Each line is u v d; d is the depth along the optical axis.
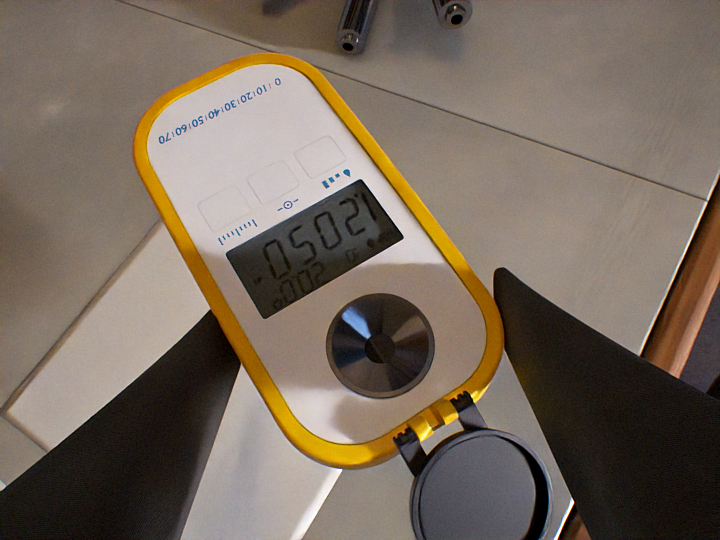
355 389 0.129
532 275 0.194
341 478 0.172
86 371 0.202
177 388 0.109
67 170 0.251
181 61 0.275
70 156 0.255
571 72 0.235
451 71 0.245
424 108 0.237
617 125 0.219
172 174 0.153
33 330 0.214
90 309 0.214
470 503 0.123
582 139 0.218
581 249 0.196
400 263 0.141
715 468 0.070
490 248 0.202
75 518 0.078
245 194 0.150
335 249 0.145
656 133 0.214
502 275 0.137
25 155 0.260
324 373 0.132
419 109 0.238
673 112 0.218
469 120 0.231
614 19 0.246
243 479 0.176
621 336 0.180
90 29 0.298
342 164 0.153
